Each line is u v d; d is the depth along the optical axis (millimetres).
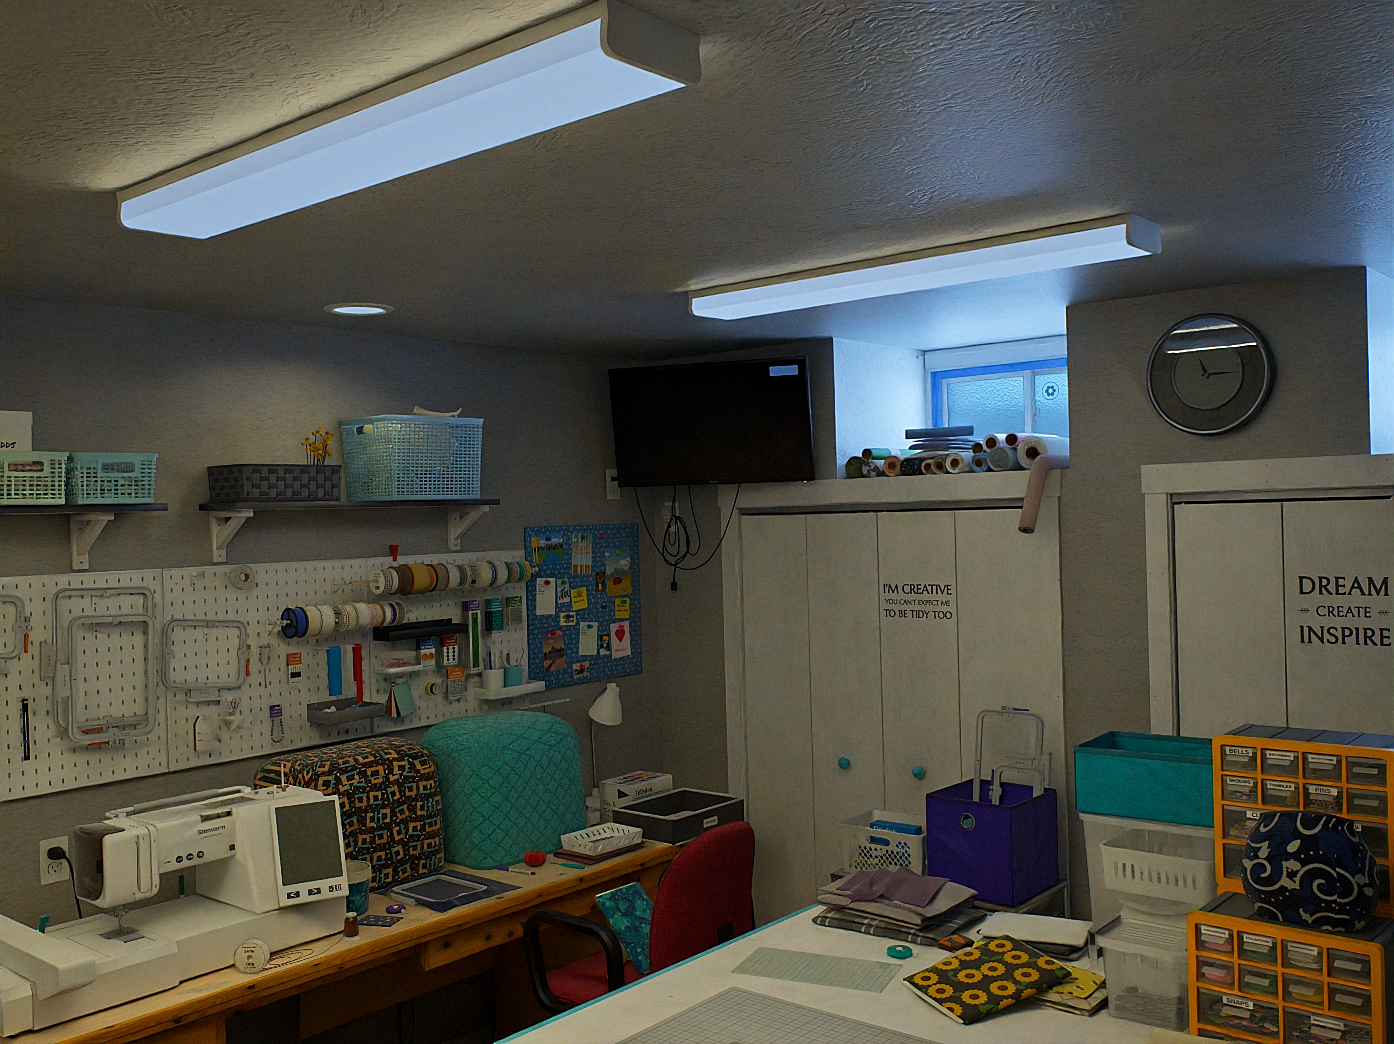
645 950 3571
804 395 4391
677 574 4941
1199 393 3600
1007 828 3614
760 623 4698
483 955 4234
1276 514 3519
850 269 3106
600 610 4756
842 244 2888
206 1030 2860
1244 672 3585
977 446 4234
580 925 3315
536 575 4516
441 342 4230
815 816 4558
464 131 1763
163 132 1931
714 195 2409
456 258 2922
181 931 2954
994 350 4712
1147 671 3752
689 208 2506
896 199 2481
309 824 3165
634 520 4925
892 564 4324
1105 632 3832
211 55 1622
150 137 1954
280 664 3736
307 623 3676
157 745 3451
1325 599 3443
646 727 4958
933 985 2330
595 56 1497
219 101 1798
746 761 4758
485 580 4161
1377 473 3326
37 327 3251
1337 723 3431
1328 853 1909
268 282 3146
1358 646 3393
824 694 4519
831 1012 2294
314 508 3680
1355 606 3395
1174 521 3720
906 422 4804
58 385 3288
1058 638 3914
